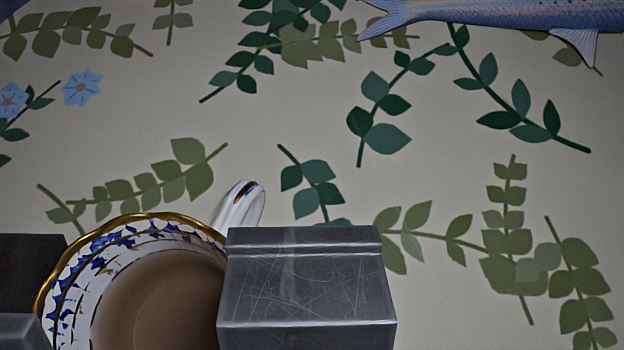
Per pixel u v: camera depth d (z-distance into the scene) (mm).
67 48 257
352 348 62
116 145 235
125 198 225
